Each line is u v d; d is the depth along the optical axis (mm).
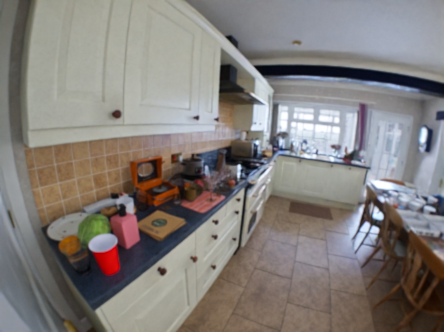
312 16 1139
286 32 1503
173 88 949
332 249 1851
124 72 656
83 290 393
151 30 714
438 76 1238
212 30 1147
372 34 1113
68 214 761
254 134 3269
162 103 905
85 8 421
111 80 610
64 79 448
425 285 683
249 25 1464
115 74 619
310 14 1118
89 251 562
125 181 1104
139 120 784
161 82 859
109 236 526
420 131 2169
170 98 945
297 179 3228
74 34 425
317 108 3414
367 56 1557
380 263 1478
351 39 1322
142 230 743
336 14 1021
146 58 741
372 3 752
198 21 998
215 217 1124
